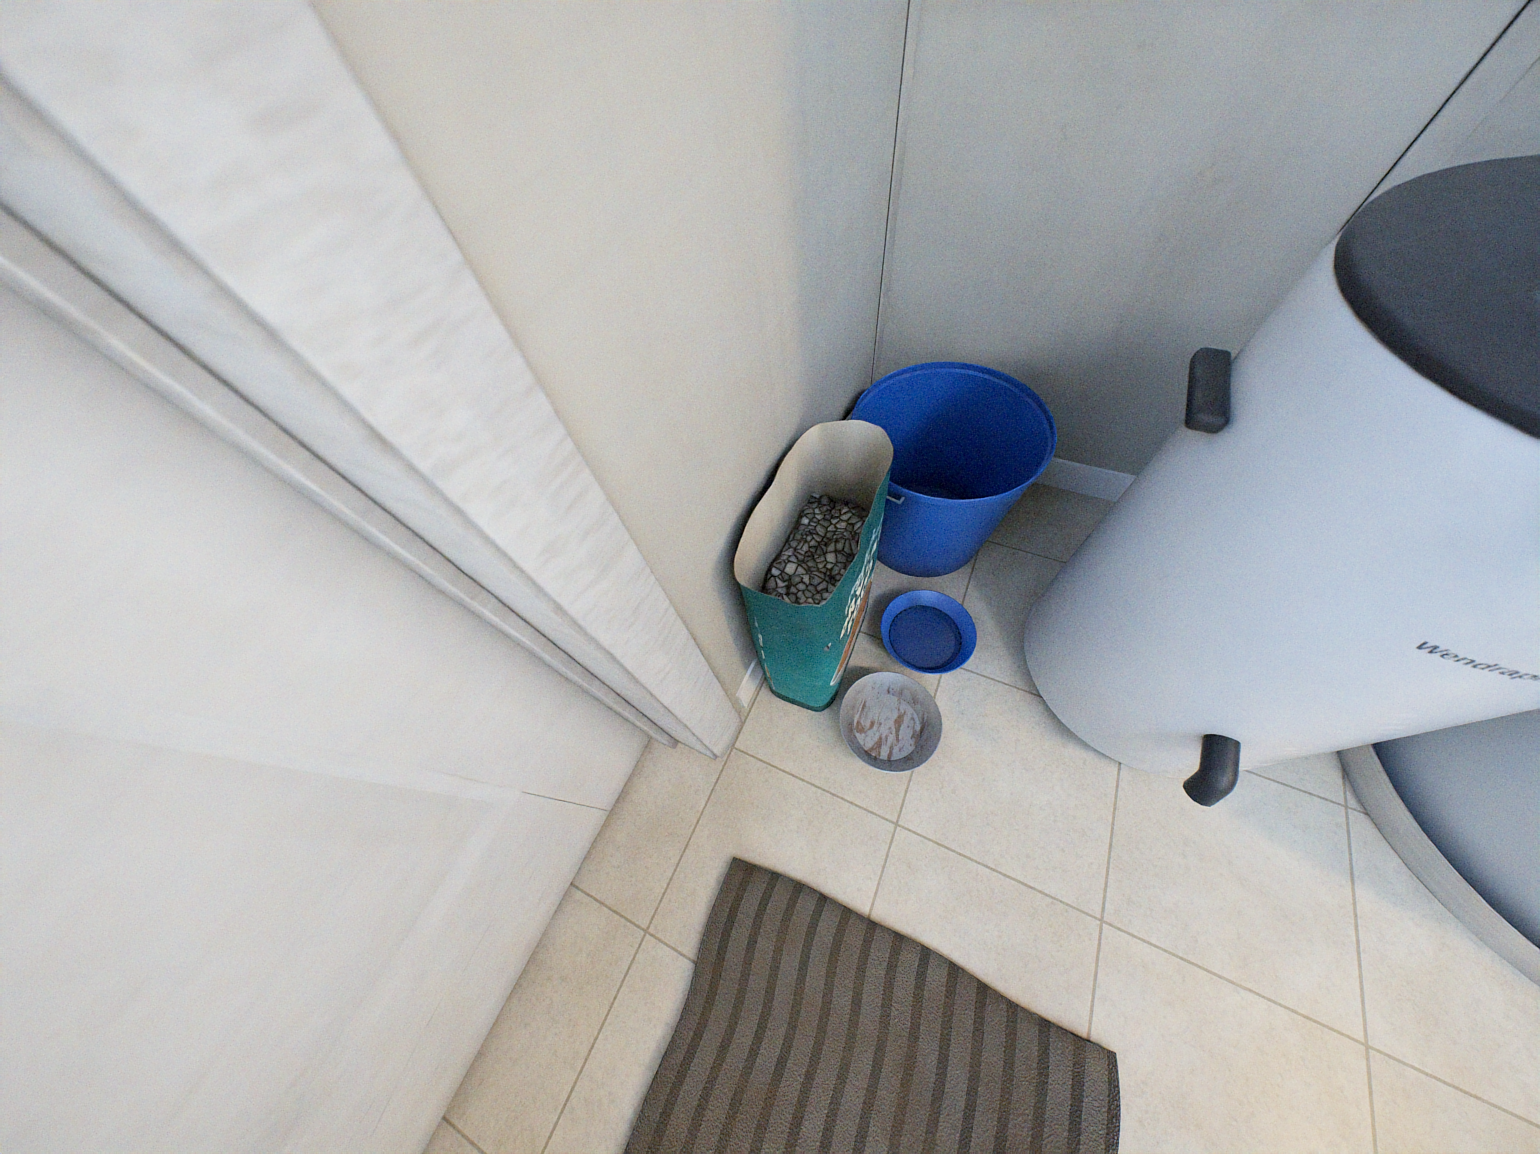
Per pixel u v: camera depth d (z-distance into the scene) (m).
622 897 0.595
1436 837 0.516
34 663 0.170
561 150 0.185
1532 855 0.449
